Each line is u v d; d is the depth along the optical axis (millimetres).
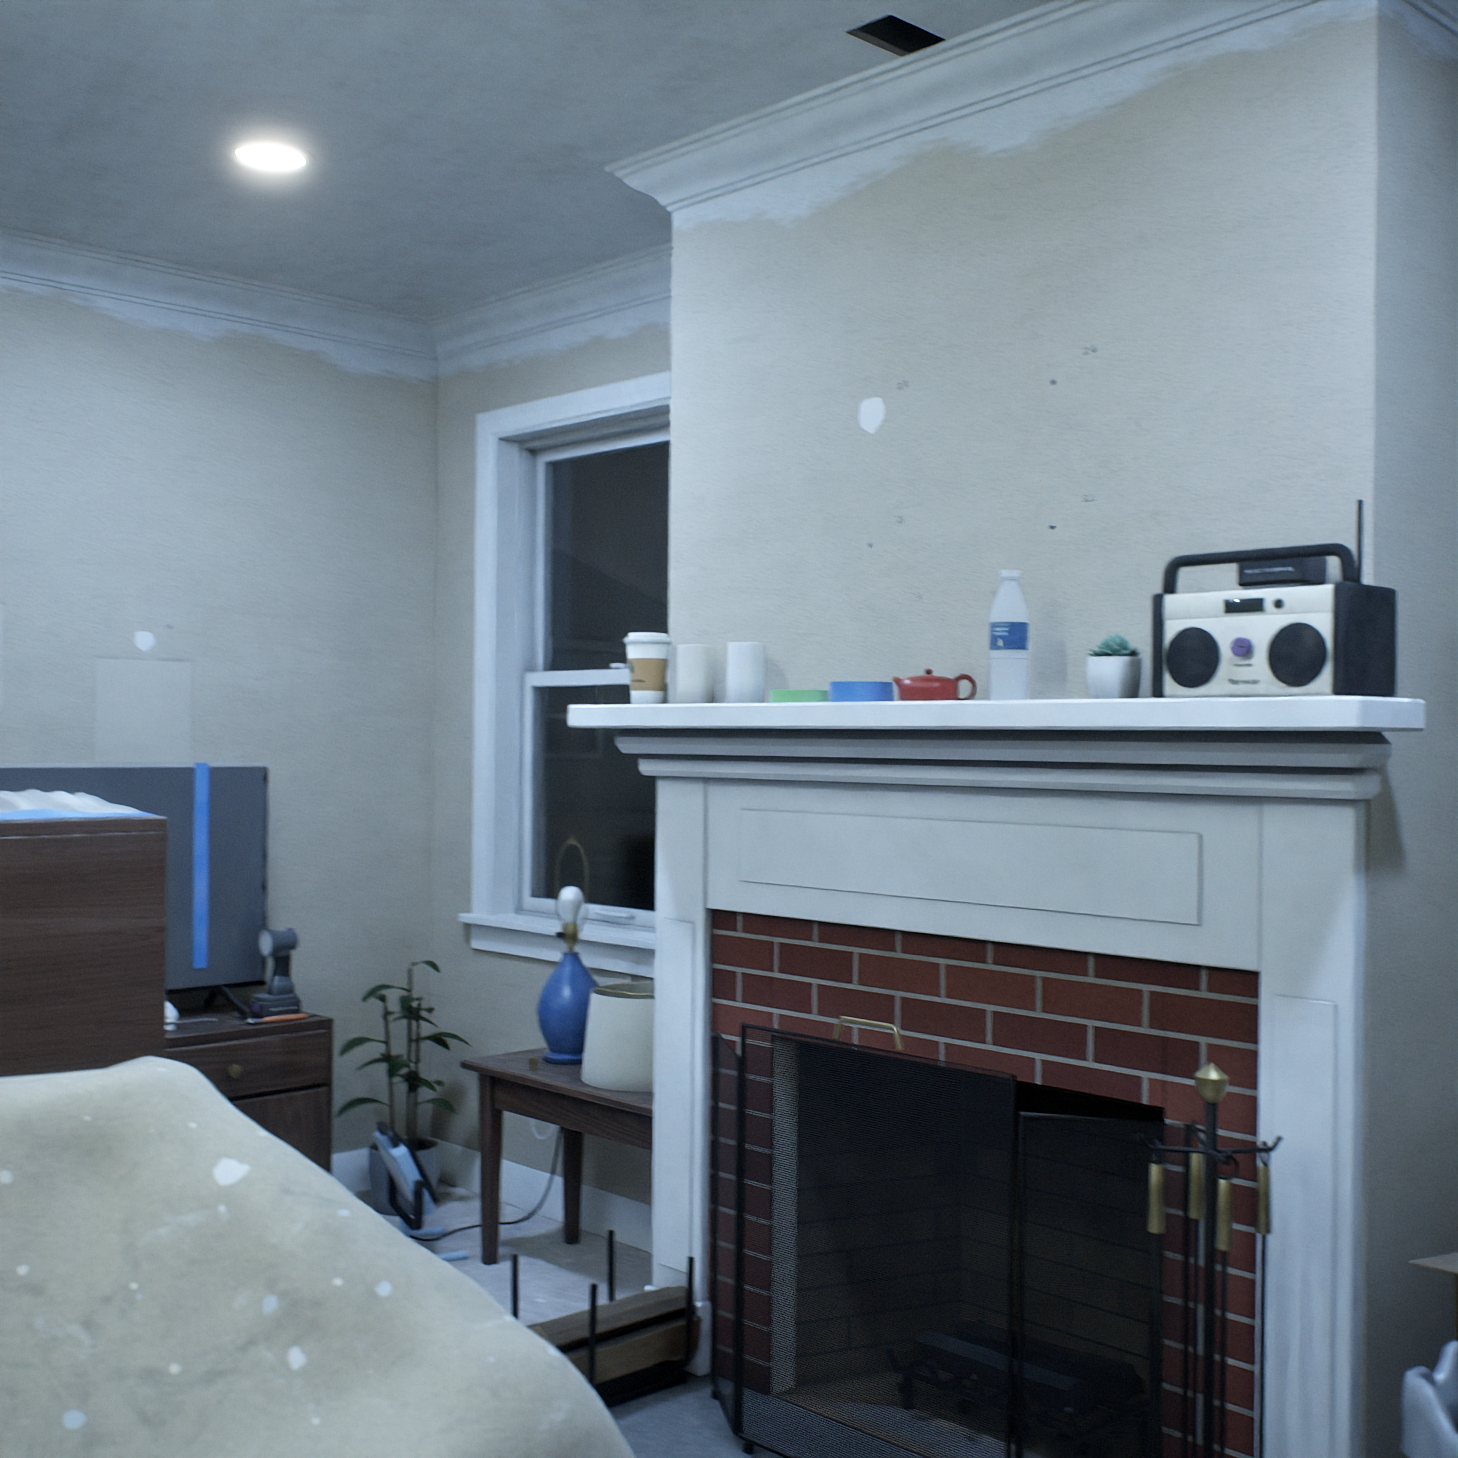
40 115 3245
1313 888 2443
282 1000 4266
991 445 2908
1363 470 2430
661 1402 3227
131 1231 1773
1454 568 2608
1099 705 2512
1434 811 2565
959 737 2807
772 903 3238
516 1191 4586
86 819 2309
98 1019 2321
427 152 3431
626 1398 3223
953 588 2966
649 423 4351
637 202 3739
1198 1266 2446
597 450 4574
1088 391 2767
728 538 3376
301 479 4614
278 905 4574
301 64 2986
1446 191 2581
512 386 4649
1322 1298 2424
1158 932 2632
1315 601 2294
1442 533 2578
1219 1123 2571
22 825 2248
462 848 4804
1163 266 2668
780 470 3273
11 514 4079
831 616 3174
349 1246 1776
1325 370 2473
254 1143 1871
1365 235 2430
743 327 3350
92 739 4219
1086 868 2723
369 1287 1738
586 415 4410
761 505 3310
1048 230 2826
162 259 4225
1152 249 2683
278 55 2947
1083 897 2727
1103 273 2748
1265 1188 2364
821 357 3197
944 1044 2955
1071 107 2795
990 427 2910
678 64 2970
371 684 4769
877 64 2962
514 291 4481
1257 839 2512
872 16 2766
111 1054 2334
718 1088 3273
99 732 4231
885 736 2925
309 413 4629
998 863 2849
